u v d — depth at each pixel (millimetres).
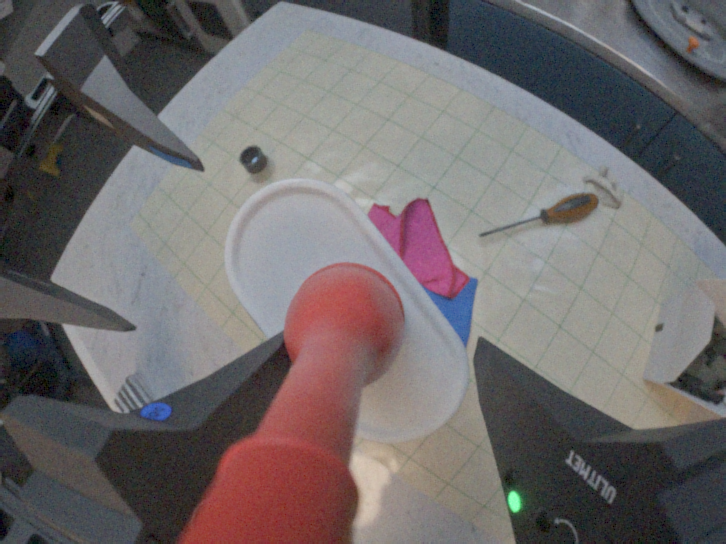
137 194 542
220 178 516
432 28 652
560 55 478
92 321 84
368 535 361
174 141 95
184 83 1665
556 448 59
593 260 405
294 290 114
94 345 483
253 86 559
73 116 1866
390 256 110
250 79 567
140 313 481
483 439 374
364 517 368
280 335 103
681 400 333
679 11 337
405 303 114
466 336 393
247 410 77
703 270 369
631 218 409
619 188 398
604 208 419
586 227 417
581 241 413
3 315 69
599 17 409
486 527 342
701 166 410
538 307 403
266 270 114
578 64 466
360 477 383
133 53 1913
